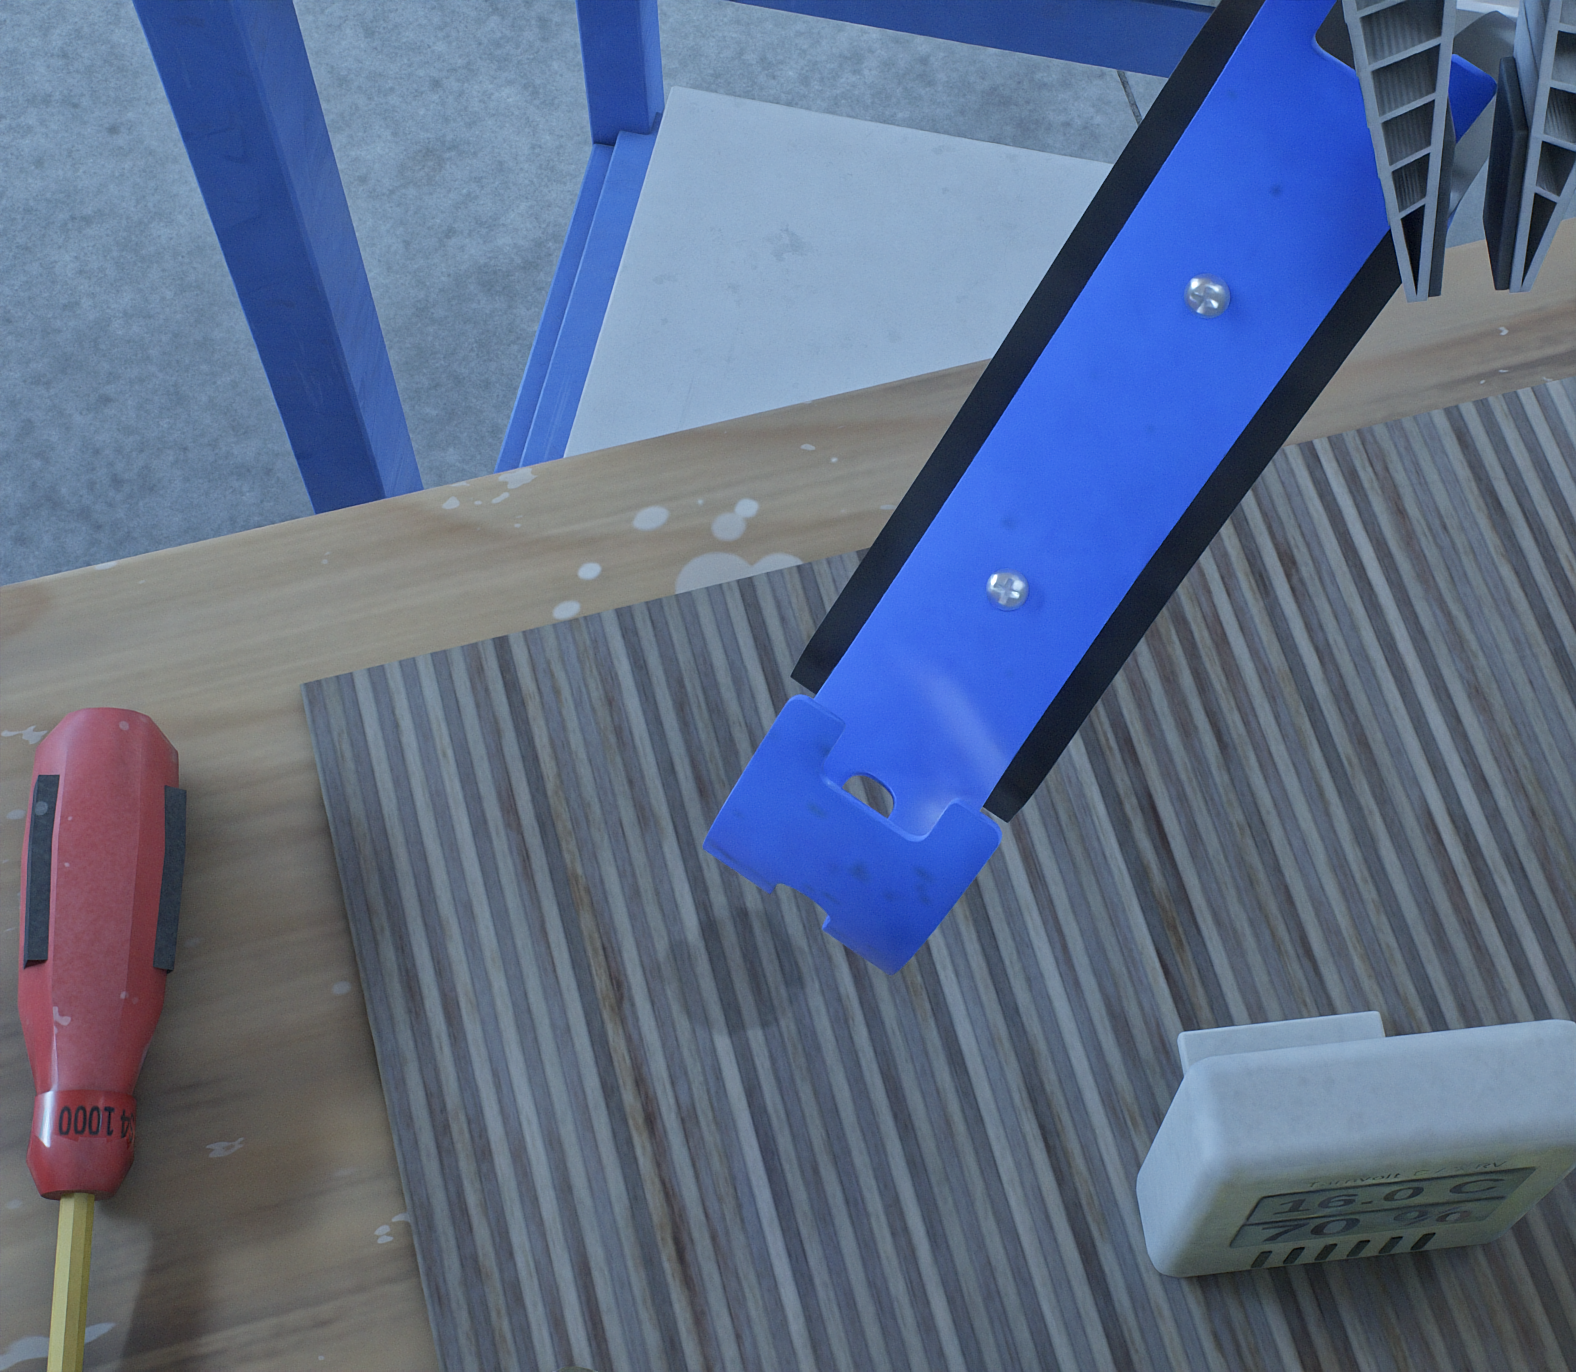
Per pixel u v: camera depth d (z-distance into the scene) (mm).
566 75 1682
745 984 519
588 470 573
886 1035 515
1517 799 536
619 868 530
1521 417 575
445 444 1566
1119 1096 509
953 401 580
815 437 576
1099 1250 497
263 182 821
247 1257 499
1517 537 562
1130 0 661
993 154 1265
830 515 568
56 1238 501
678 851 531
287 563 563
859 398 580
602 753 540
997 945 523
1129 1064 512
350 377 924
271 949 526
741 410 1205
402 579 561
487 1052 513
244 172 818
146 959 506
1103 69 1683
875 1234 498
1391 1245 482
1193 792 537
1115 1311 492
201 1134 510
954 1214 500
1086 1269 495
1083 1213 500
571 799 536
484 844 532
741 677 548
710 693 546
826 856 373
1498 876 529
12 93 1674
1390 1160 427
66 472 1557
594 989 519
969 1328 491
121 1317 495
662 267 1238
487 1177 503
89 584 561
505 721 544
